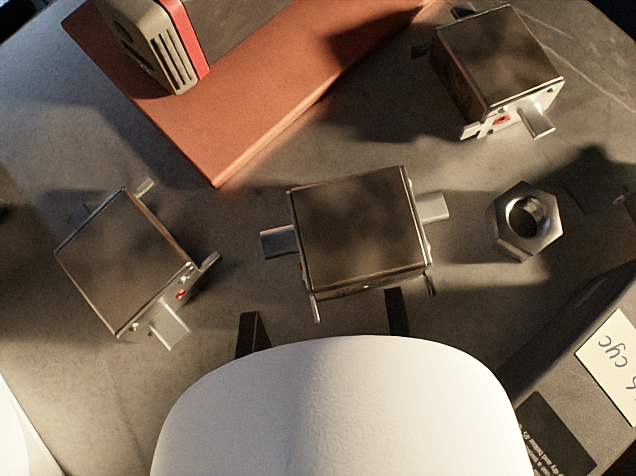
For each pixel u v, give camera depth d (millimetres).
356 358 92
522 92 227
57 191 259
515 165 250
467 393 88
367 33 265
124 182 258
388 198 218
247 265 243
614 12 1316
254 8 247
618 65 264
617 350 169
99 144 265
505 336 228
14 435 212
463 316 232
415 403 83
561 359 170
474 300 233
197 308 239
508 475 76
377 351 93
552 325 210
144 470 219
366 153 255
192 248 247
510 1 278
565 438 161
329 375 88
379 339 97
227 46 255
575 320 184
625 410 162
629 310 173
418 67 268
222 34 245
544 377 168
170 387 229
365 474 72
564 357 170
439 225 244
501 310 231
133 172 259
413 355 93
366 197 218
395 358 92
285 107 255
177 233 249
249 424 83
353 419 80
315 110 263
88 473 219
